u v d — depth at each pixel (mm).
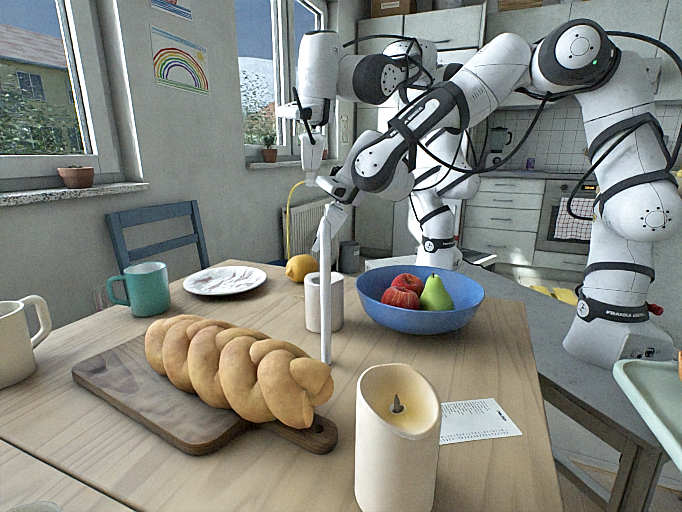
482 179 3051
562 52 608
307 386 395
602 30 597
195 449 400
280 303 805
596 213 777
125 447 415
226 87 1760
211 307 783
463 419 461
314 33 711
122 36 1259
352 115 3307
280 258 2417
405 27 2989
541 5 2842
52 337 654
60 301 1171
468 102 698
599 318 754
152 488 365
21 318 524
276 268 1042
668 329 1341
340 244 3299
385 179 717
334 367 570
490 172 2977
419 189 1252
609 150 652
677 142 602
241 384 405
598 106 670
